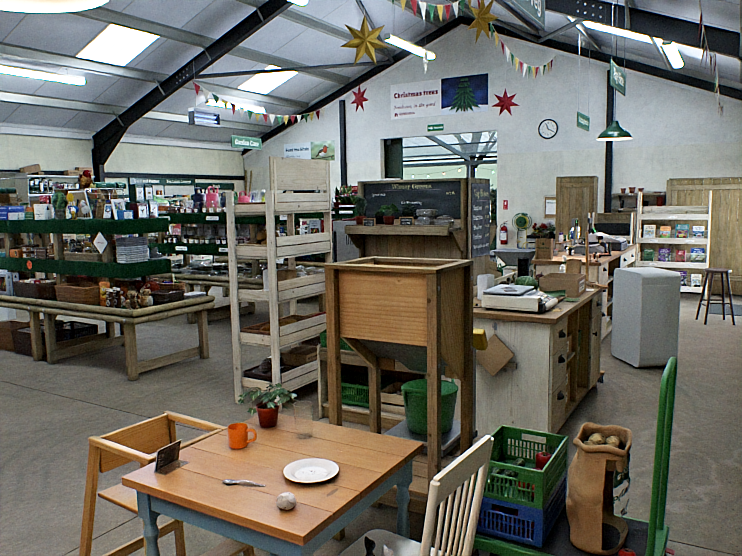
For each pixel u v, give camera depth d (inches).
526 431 112.40
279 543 65.82
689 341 264.13
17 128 460.63
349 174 611.40
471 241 179.03
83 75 429.81
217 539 116.23
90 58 418.48
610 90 477.73
